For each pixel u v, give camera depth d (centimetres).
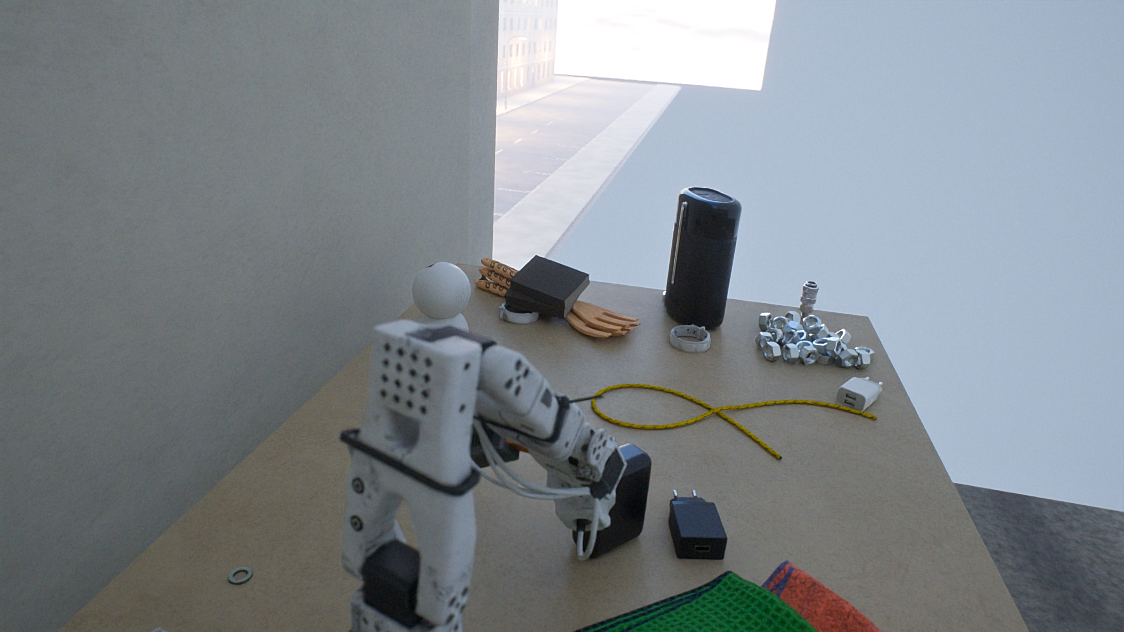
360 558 36.2
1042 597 176.3
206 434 84.1
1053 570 185.6
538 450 43.8
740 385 93.5
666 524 66.9
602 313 107.6
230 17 78.0
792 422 85.6
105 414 68.8
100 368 67.4
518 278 107.7
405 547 37.0
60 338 62.6
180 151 73.5
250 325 89.4
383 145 118.4
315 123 97.4
